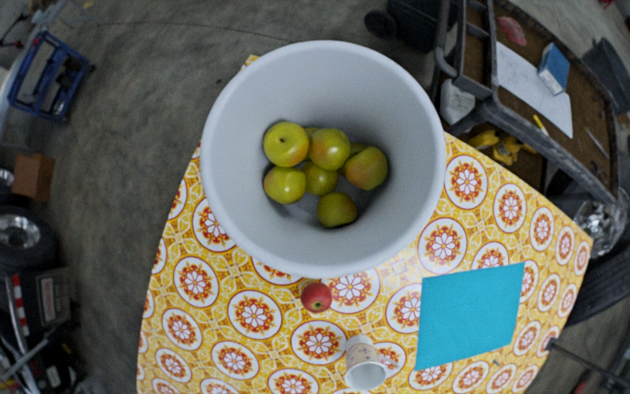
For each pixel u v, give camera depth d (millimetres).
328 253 306
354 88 359
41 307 714
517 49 610
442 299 515
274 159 397
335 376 503
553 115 586
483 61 587
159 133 1404
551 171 1348
